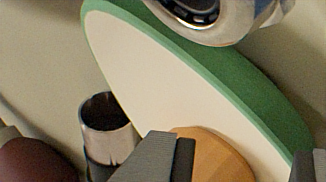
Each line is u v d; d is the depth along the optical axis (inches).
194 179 7.62
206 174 7.65
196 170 7.64
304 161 2.67
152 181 2.35
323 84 8.19
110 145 10.98
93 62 11.21
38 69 12.67
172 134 2.64
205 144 7.76
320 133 8.94
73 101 12.79
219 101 7.45
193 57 7.29
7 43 12.64
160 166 2.44
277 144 7.44
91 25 7.88
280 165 7.67
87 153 11.45
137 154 2.48
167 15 5.56
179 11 5.52
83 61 11.39
